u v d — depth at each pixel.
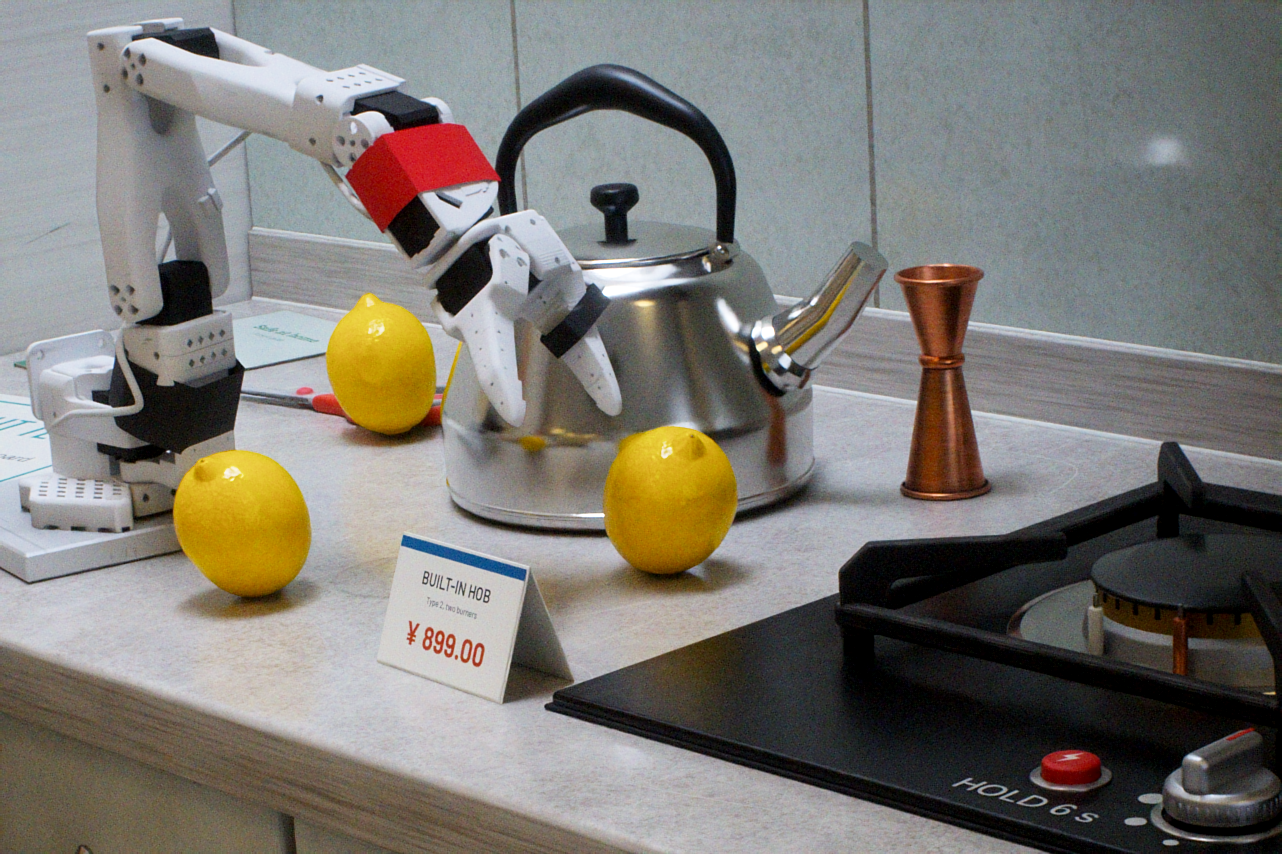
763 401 1.549
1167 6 1.578
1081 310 1.672
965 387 1.568
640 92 1.551
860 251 1.526
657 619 1.402
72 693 1.408
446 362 1.968
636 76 1.554
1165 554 1.309
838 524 1.537
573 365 1.420
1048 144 1.660
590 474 1.532
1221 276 1.597
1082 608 1.345
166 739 1.358
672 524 1.429
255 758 1.309
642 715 1.250
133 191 1.494
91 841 1.462
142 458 1.570
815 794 1.172
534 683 1.325
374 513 1.617
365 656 1.378
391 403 1.746
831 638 1.331
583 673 1.333
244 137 1.523
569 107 1.572
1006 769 1.161
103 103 1.494
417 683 1.335
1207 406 1.617
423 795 1.227
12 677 1.445
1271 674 1.242
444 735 1.267
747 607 1.411
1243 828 1.079
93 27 2.093
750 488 1.553
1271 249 1.569
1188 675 1.248
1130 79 1.608
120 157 1.494
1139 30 1.595
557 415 1.531
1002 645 1.244
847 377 1.806
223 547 1.438
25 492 1.602
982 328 1.722
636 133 1.895
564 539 1.543
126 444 1.559
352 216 2.123
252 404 1.888
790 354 1.548
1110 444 1.656
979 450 1.661
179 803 1.395
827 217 1.794
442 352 1.998
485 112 1.994
